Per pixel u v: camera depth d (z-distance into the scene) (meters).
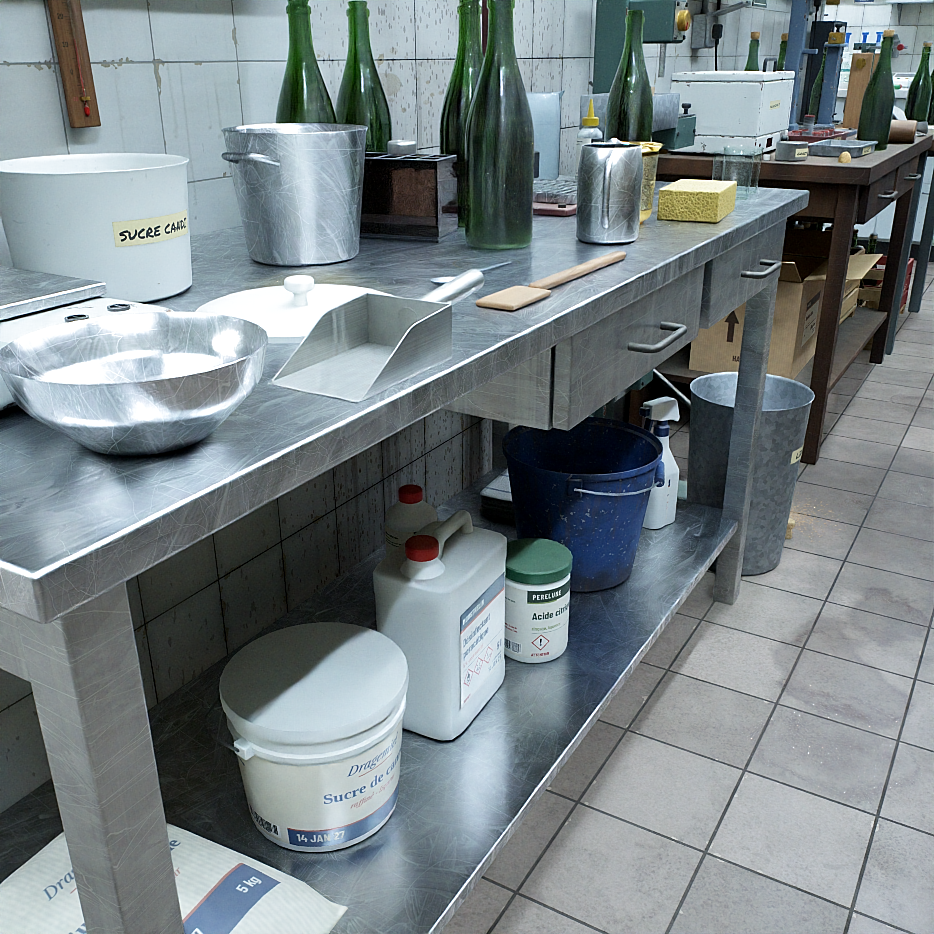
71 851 0.612
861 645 1.914
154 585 1.429
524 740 1.346
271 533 1.642
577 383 1.025
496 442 2.216
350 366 0.766
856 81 3.519
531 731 1.363
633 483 1.622
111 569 0.503
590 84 2.236
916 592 2.101
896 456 2.810
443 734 1.337
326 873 1.128
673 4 2.075
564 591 1.485
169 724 1.381
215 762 1.306
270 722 1.077
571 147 2.341
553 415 1.034
